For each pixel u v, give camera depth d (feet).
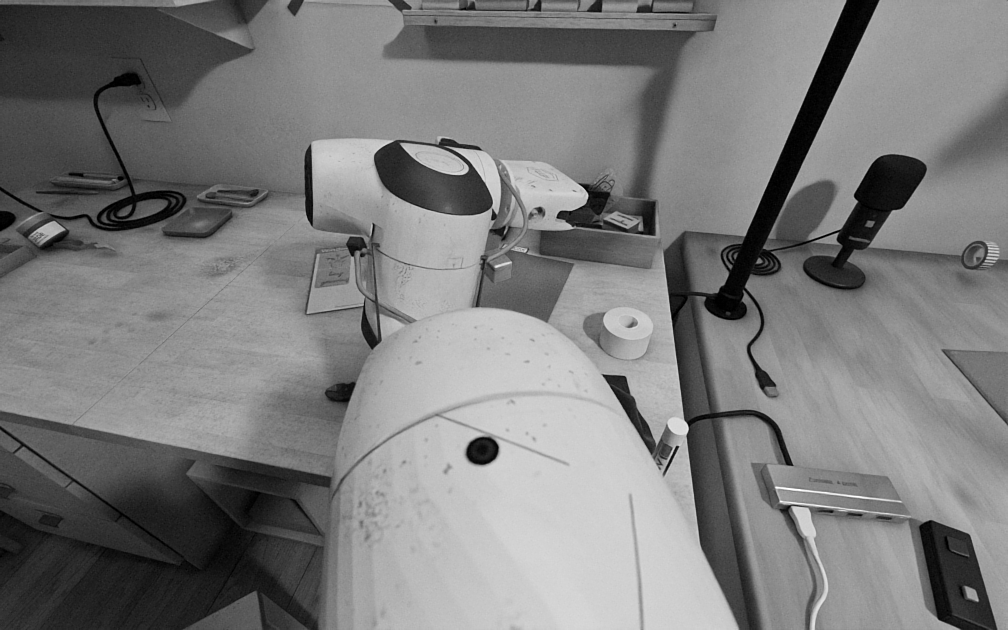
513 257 2.428
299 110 2.693
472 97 2.433
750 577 1.297
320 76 2.527
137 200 2.993
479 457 0.327
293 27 2.378
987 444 1.562
